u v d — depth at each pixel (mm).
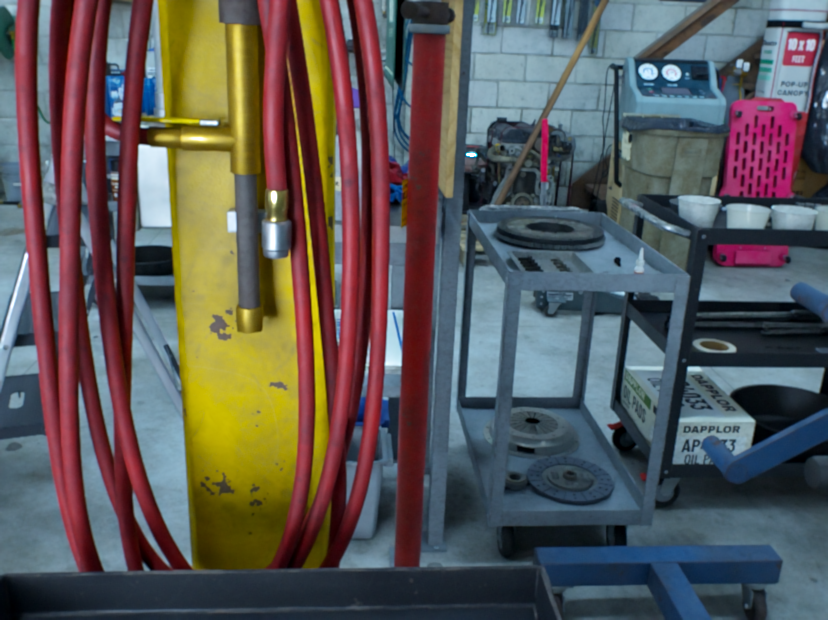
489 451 2398
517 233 2214
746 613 1935
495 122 5439
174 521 2224
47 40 5949
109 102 3841
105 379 3092
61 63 680
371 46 674
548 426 2464
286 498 896
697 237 2065
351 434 825
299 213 697
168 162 776
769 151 4977
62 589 676
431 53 1160
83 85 622
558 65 6286
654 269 2037
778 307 2652
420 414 1350
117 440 783
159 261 4158
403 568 696
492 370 3325
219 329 825
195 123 757
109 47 5997
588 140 6496
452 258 1902
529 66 6272
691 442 2302
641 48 6290
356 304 731
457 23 1612
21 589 673
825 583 2077
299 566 813
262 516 901
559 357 3491
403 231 1769
